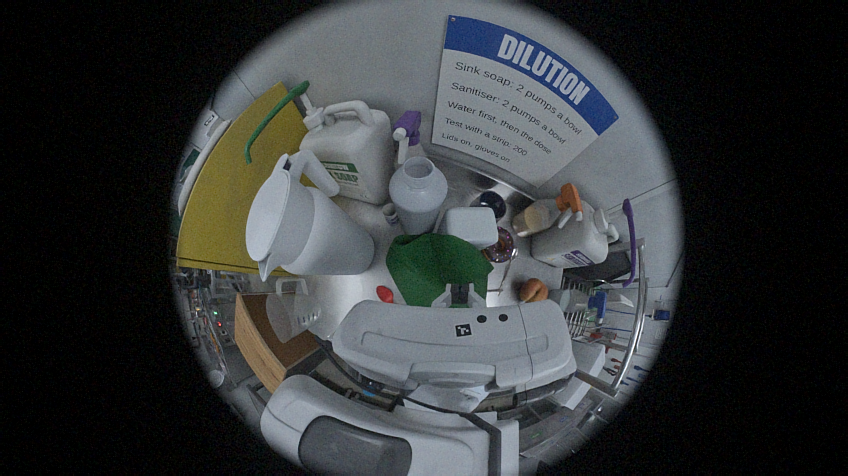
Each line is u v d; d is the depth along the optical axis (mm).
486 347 78
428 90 160
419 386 396
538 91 80
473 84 123
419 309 120
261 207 80
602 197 158
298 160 116
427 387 395
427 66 106
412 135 204
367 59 85
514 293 362
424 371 60
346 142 167
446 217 234
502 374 52
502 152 252
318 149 174
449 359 74
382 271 357
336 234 171
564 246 242
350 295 339
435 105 194
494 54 54
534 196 339
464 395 360
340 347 72
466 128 228
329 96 159
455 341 86
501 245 387
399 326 103
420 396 379
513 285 367
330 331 311
